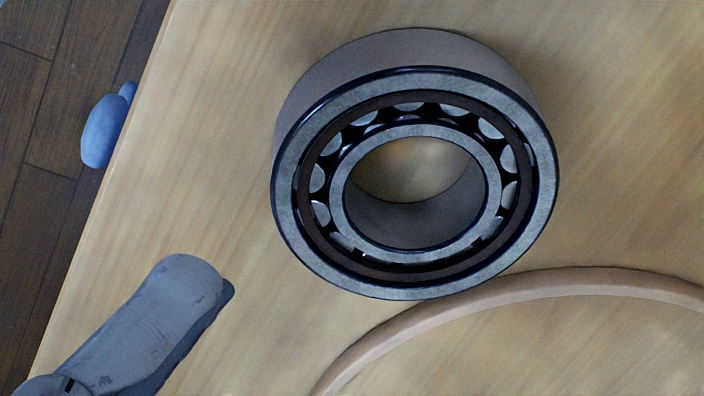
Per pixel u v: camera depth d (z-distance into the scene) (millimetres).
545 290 241
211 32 198
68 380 110
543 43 203
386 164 223
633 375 278
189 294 130
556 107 214
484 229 208
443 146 220
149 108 209
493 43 202
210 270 137
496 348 268
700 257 247
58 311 252
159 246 236
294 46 201
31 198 1215
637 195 232
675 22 201
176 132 214
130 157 218
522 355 270
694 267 250
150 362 119
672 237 242
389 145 219
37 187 1204
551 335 265
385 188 227
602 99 213
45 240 1264
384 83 182
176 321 126
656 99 214
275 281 246
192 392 274
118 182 223
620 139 221
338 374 260
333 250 212
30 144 1160
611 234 241
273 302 251
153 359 120
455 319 259
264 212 231
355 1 194
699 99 214
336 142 196
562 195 231
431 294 220
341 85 183
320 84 191
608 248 244
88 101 1123
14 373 1437
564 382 279
